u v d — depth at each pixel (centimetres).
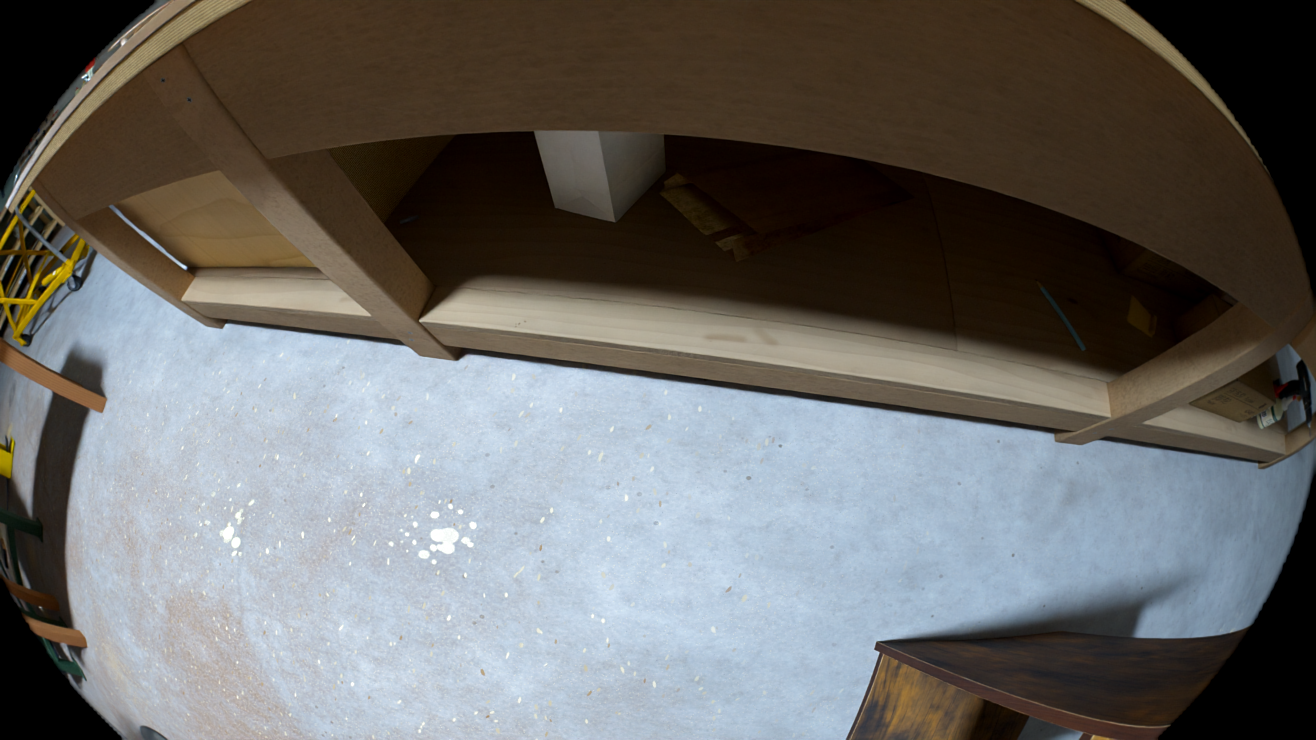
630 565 61.2
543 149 55.8
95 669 42.2
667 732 50.0
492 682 54.2
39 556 57.0
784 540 61.3
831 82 18.9
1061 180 19.6
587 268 63.2
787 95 20.5
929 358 55.2
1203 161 10.9
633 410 70.4
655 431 68.9
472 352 75.9
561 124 25.4
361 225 45.3
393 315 59.9
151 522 64.7
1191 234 17.1
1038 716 18.6
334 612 58.6
